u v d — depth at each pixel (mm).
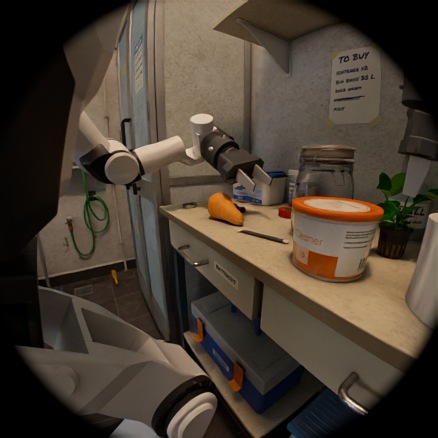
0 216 115
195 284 934
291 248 359
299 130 692
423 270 182
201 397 336
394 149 464
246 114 852
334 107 572
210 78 736
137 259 1448
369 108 491
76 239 1661
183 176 779
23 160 119
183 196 799
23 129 111
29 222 142
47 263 1574
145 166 520
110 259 1854
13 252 139
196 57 688
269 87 763
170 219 613
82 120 382
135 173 483
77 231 1652
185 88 699
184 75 685
